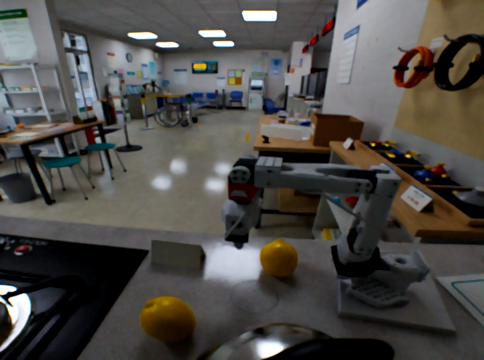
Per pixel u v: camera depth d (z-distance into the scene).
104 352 0.283
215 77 9.523
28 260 0.428
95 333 0.307
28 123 3.416
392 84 1.303
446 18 0.840
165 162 3.298
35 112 3.007
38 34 2.743
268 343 0.196
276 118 2.618
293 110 6.373
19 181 2.031
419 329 0.317
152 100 7.547
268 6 3.731
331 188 0.284
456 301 0.360
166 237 0.529
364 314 0.330
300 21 4.605
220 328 0.324
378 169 0.294
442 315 0.323
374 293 0.351
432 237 0.529
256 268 0.443
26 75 3.032
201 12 4.114
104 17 4.278
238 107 10.085
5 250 0.451
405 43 1.164
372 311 0.335
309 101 5.263
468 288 0.380
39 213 1.964
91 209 2.059
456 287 0.383
